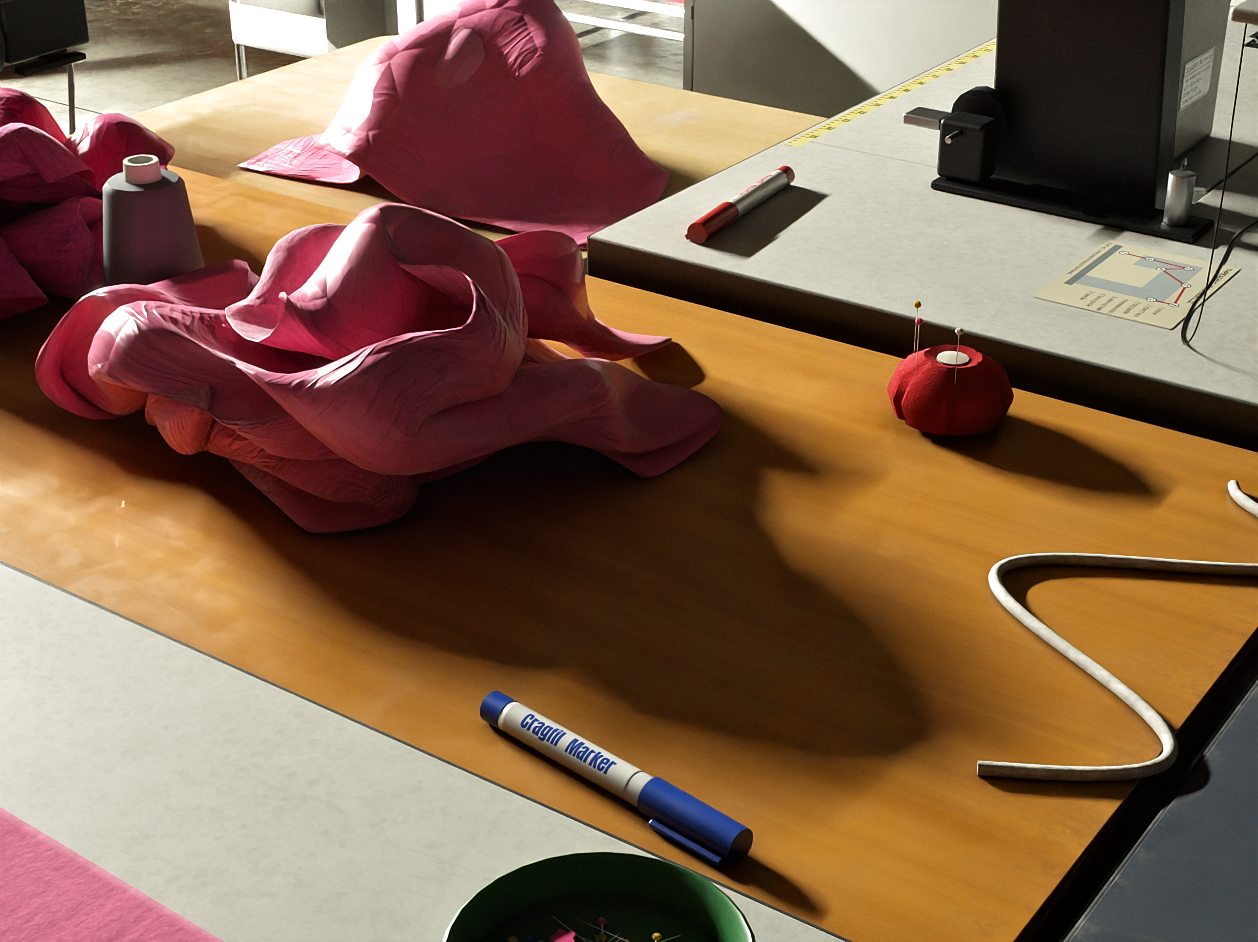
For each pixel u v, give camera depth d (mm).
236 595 910
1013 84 1353
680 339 1179
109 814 729
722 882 724
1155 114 1300
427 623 888
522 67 1503
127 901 683
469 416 943
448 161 1479
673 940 654
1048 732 810
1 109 1316
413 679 847
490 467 1027
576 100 1492
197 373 962
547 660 860
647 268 1263
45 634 843
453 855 707
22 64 4447
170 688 805
